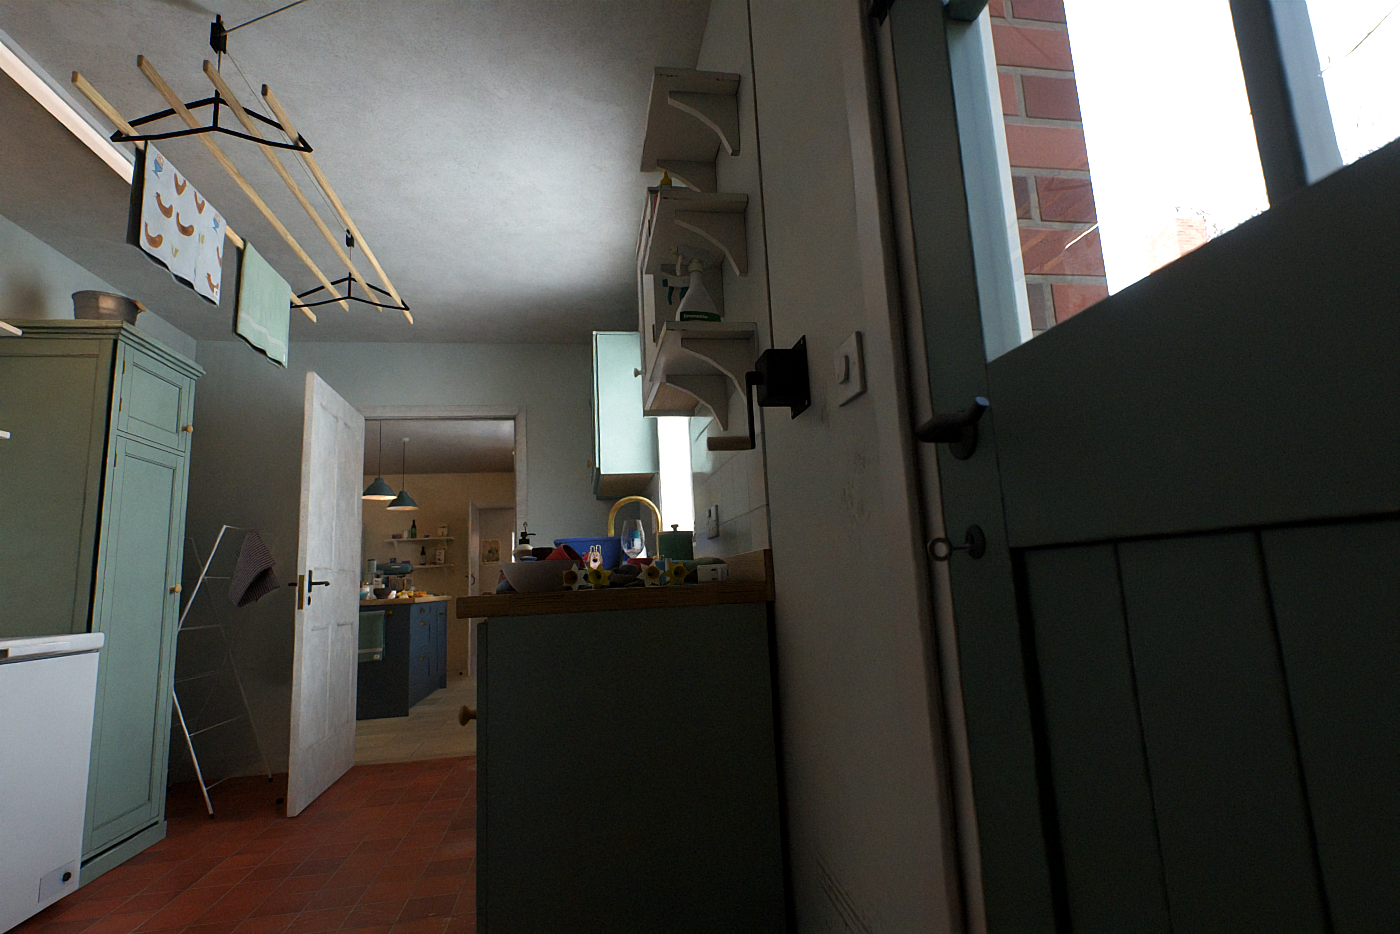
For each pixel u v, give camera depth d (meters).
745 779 1.333
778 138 1.316
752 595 1.395
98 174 2.523
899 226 0.849
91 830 2.426
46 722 2.130
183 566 3.923
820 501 1.130
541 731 1.285
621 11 1.926
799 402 1.212
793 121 1.225
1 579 2.437
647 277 2.154
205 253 2.145
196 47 1.975
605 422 3.387
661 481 3.303
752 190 1.514
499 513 12.329
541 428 4.398
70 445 2.545
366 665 5.448
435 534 8.932
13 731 2.006
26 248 2.867
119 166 2.391
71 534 2.497
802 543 1.226
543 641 1.313
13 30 1.886
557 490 4.349
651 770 1.306
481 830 1.251
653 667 1.339
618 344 3.466
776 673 1.408
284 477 4.092
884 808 0.914
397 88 2.174
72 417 2.562
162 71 2.056
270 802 3.274
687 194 1.522
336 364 4.252
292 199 2.742
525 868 1.242
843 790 1.057
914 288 0.815
